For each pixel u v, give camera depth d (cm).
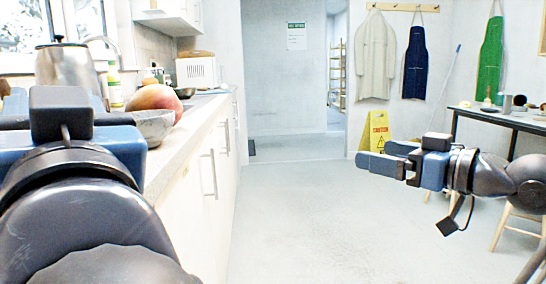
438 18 286.6
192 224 69.0
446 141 36.9
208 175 97.2
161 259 9.9
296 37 415.4
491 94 240.7
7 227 9.6
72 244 10.4
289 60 424.0
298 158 333.2
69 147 13.2
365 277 137.9
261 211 211.8
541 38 188.2
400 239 167.5
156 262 9.3
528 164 29.5
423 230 174.9
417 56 291.7
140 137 17.6
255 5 399.3
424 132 320.8
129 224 12.0
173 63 260.7
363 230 180.1
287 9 403.8
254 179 274.6
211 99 140.7
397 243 163.8
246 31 408.5
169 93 64.3
